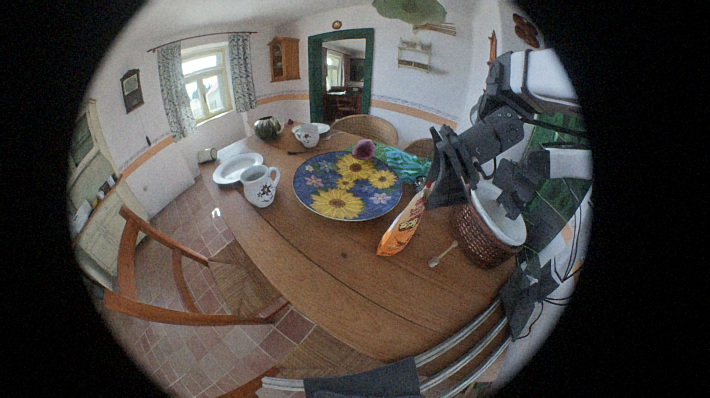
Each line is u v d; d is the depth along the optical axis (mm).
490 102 112
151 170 1030
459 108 1168
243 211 415
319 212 366
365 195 455
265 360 432
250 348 478
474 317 144
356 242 348
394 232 256
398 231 254
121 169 550
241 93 1765
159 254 799
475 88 773
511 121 76
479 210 250
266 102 2384
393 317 205
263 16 1001
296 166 606
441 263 280
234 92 1722
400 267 290
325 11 1107
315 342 342
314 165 548
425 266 283
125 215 158
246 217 398
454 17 436
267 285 508
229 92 1832
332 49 3213
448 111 1282
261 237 351
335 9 1042
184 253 412
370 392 71
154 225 1051
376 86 1629
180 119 1146
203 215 1302
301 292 254
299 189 435
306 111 2498
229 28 974
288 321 680
